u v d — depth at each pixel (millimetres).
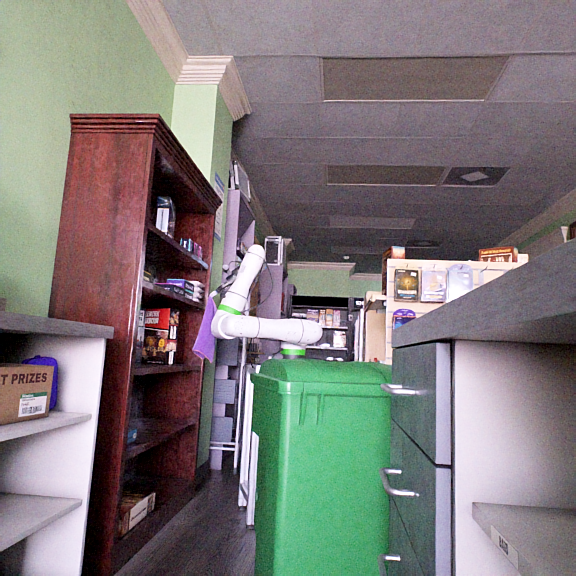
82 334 1455
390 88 3559
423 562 648
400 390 771
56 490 1574
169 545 2156
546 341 551
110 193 2049
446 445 594
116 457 1873
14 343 1666
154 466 2925
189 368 2731
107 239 2018
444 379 607
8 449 1610
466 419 587
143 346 2694
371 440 1361
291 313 8499
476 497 572
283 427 1319
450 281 2403
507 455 576
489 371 593
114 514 1839
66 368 1635
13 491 1586
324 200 6147
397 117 3962
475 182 5292
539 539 456
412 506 751
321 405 1319
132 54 2700
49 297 2002
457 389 593
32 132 1856
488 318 398
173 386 2991
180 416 2958
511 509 547
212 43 3135
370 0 2692
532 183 5236
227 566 1973
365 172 5175
